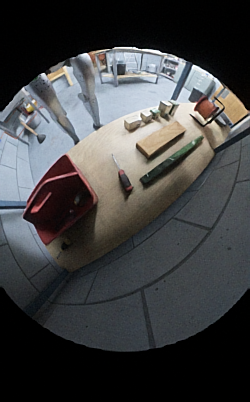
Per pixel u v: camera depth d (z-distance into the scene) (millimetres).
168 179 396
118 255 389
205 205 240
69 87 702
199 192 347
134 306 98
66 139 621
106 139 404
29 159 618
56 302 141
